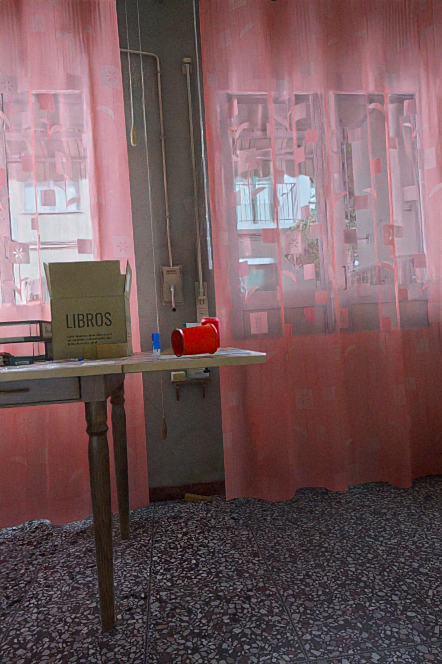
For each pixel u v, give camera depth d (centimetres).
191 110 225.5
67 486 197.0
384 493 215.0
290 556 161.6
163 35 227.7
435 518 185.2
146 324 224.4
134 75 225.6
